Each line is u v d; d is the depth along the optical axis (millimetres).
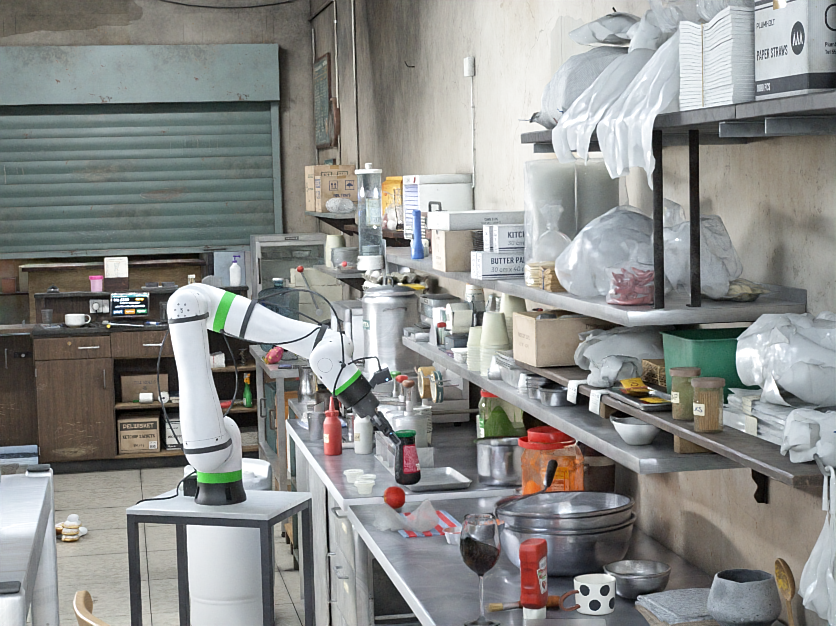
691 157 3196
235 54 10863
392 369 5783
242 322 4785
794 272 3286
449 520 4497
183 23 10973
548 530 3772
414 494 4909
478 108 6088
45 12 10805
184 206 10991
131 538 4809
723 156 3645
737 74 2675
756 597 3255
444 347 5319
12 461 10859
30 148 10809
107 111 10897
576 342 3936
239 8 11033
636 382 3357
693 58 2846
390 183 7321
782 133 2786
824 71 2452
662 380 3529
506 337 4516
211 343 10950
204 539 6482
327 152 10517
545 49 5110
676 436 3185
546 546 3488
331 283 9294
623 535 3844
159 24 10945
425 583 3817
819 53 2448
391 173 8086
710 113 2767
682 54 2898
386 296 5774
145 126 10946
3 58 10597
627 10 4282
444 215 4743
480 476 5034
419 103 7265
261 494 4973
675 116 2941
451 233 4658
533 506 4078
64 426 10281
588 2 4629
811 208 3193
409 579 3859
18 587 1035
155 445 10477
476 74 6098
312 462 5647
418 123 7309
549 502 4091
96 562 7854
